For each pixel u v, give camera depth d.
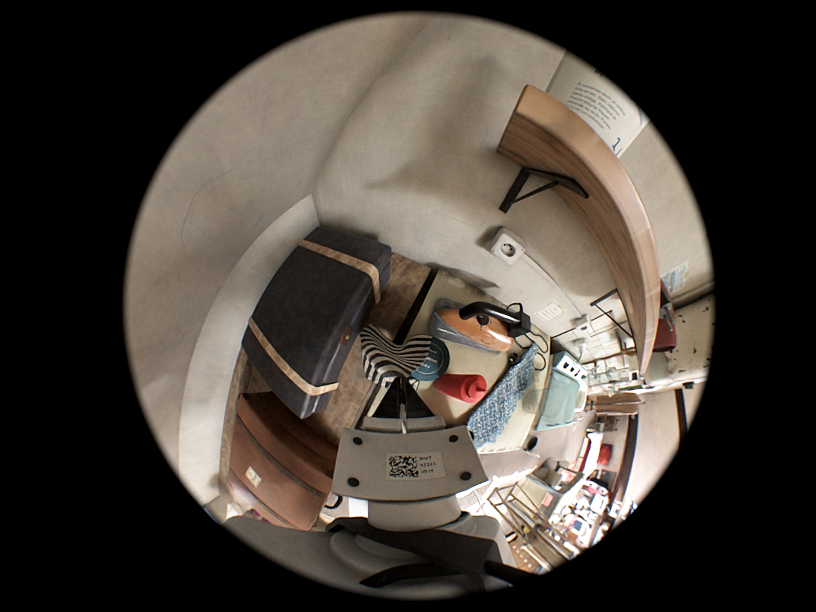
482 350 0.396
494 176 0.172
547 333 0.485
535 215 0.193
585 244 0.140
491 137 0.093
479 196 0.233
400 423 0.080
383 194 0.315
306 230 0.450
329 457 0.146
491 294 0.492
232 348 0.174
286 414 0.185
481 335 0.362
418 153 0.180
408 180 0.258
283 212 0.264
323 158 0.184
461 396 0.203
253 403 0.106
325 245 0.306
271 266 0.339
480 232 0.318
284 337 0.200
